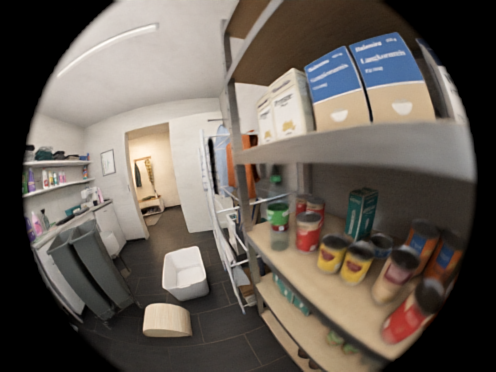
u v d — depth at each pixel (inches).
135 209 69.62
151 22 10.65
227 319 27.19
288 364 10.42
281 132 13.23
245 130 52.30
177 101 71.79
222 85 66.81
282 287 19.24
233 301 34.46
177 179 77.94
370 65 3.60
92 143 47.49
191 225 84.78
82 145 41.15
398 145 2.42
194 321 25.18
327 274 9.83
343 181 19.19
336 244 10.07
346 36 5.42
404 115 3.20
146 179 130.59
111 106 42.24
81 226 20.45
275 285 22.58
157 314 20.03
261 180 47.93
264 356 14.10
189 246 69.46
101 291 15.53
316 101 8.31
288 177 33.43
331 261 9.62
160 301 30.29
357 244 9.04
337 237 11.00
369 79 4.20
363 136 3.64
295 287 9.55
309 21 5.04
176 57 32.99
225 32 13.68
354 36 4.88
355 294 6.41
